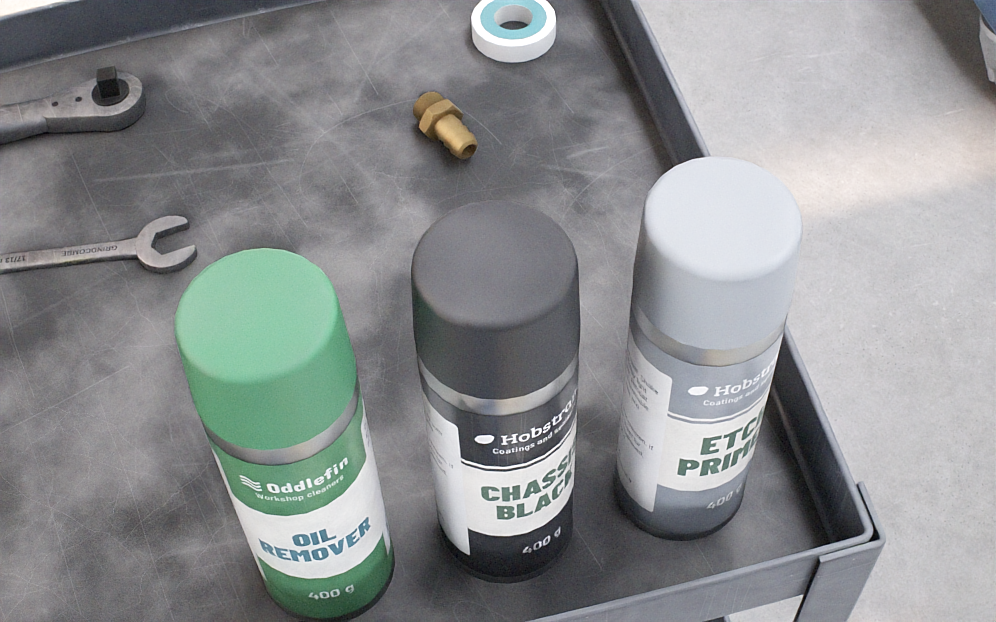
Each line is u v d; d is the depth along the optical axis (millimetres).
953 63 2062
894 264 1837
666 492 648
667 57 2071
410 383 741
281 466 537
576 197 812
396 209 810
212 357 496
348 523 594
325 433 535
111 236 805
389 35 896
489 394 534
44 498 703
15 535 691
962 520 1612
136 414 733
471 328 504
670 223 527
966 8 2138
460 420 556
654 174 822
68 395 741
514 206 533
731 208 530
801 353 1758
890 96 2020
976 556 1583
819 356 1754
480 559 657
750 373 569
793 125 1987
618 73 871
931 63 2062
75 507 700
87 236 805
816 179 1926
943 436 1680
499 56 877
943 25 2113
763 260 516
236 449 534
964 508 1621
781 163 1944
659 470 635
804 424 698
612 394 734
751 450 642
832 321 1785
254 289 513
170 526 694
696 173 541
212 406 512
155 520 696
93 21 885
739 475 650
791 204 531
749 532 685
